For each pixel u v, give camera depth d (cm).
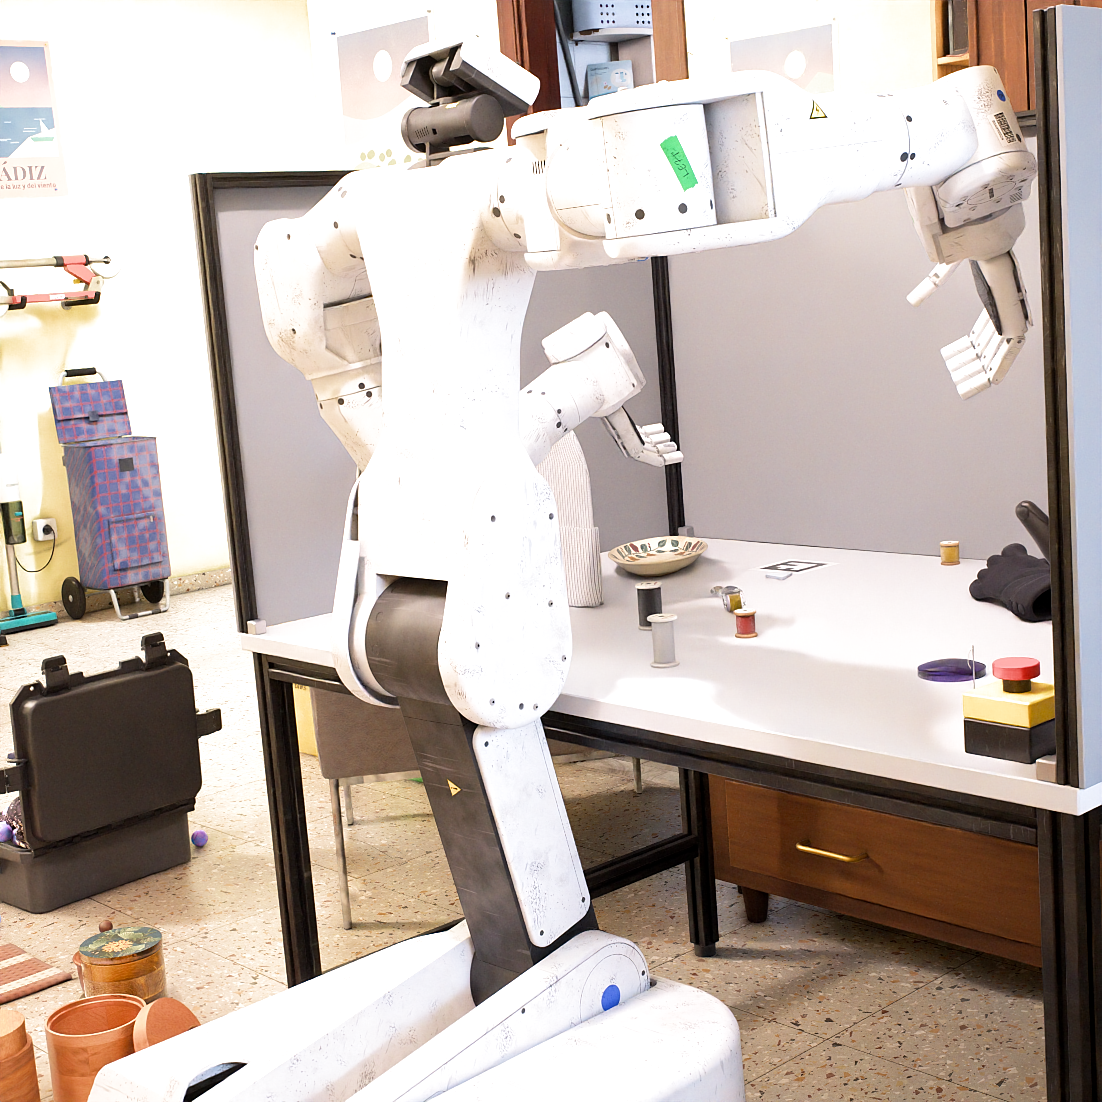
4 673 579.1
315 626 232.1
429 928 316.3
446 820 184.2
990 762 146.7
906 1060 249.9
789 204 128.4
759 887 296.7
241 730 475.7
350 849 365.3
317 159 748.5
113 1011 265.2
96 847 347.9
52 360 671.0
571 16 493.3
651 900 321.8
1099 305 134.2
